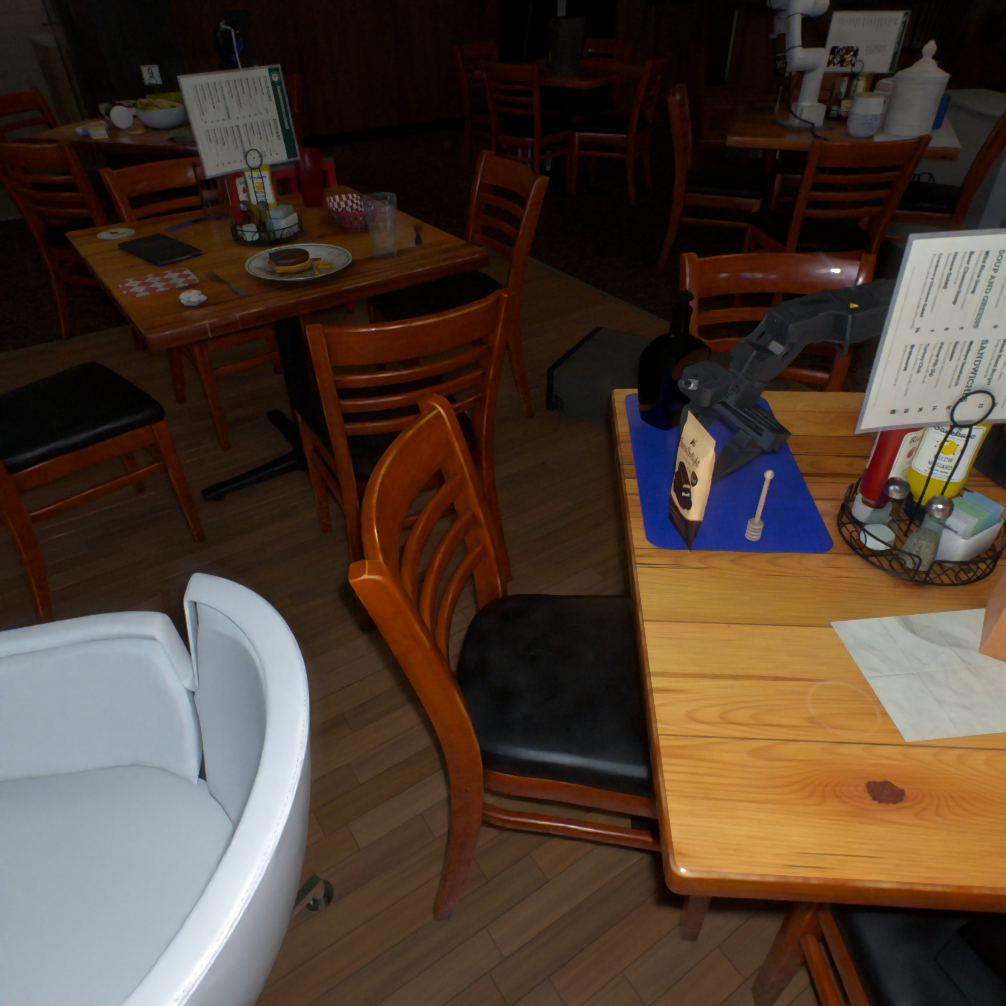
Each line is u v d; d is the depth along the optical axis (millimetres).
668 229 3753
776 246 3041
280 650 784
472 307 1451
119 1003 792
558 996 1227
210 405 2454
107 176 2350
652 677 813
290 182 3456
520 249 2347
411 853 1422
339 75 6329
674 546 988
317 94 6307
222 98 1857
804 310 835
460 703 970
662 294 3701
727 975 1250
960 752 734
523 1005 1217
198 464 2514
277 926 694
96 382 1983
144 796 989
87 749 1023
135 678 996
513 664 1185
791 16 3025
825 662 827
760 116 3470
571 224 4658
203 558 2122
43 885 889
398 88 6660
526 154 5271
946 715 769
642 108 4721
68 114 5795
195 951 557
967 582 920
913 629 865
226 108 1873
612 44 5526
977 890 629
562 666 1180
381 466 1000
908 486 909
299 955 1281
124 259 1944
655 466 1141
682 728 759
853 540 996
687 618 883
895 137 3049
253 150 1960
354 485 1667
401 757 1591
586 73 4726
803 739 747
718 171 3767
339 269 1799
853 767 722
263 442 2622
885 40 3201
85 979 810
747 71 6301
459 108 7074
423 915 1331
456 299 2431
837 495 1078
